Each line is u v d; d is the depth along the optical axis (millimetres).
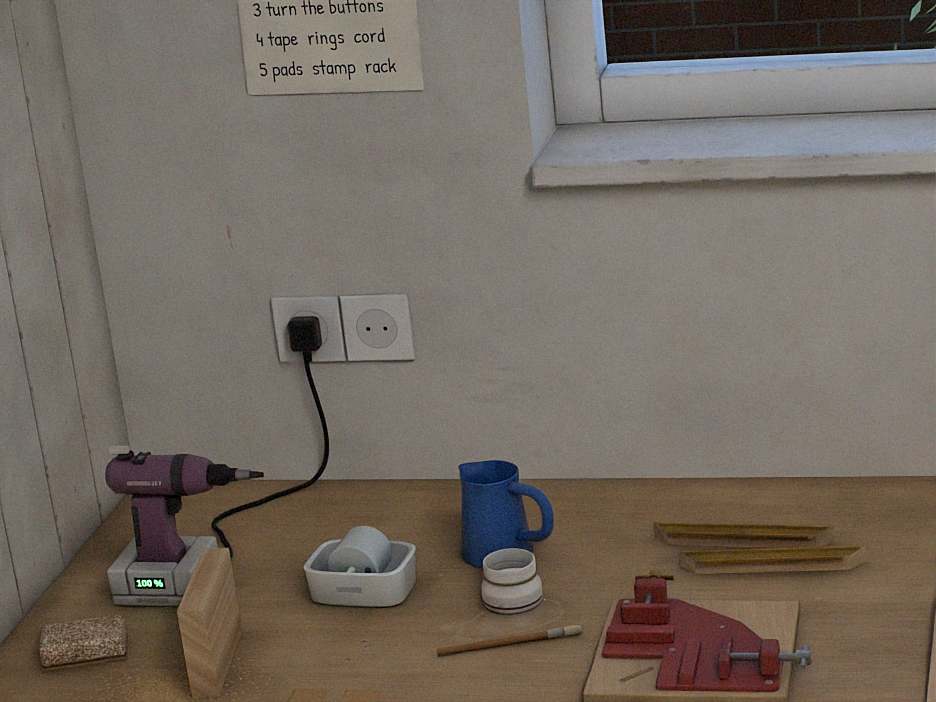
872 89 2415
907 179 2301
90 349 2523
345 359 2523
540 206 2406
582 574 2278
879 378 2393
